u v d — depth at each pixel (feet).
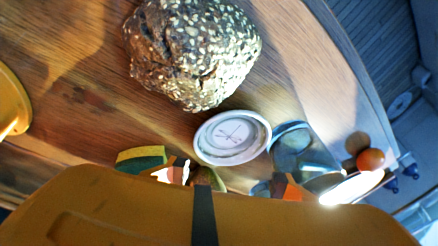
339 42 0.632
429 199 7.003
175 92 0.493
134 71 0.478
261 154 0.917
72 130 0.642
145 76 0.468
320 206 0.284
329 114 0.785
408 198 3.870
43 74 0.463
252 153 0.794
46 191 0.211
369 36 2.840
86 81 0.517
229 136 0.749
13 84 0.424
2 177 0.811
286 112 0.738
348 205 0.291
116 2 0.384
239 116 0.674
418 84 3.550
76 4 0.360
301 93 0.678
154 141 0.750
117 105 0.602
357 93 0.716
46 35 0.389
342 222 0.246
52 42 0.407
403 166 3.865
